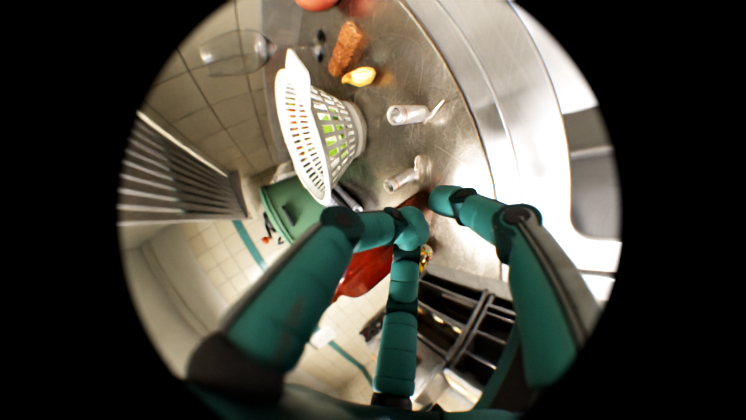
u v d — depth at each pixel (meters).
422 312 1.408
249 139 0.565
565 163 0.065
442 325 1.242
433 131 0.154
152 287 0.423
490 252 0.162
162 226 0.538
